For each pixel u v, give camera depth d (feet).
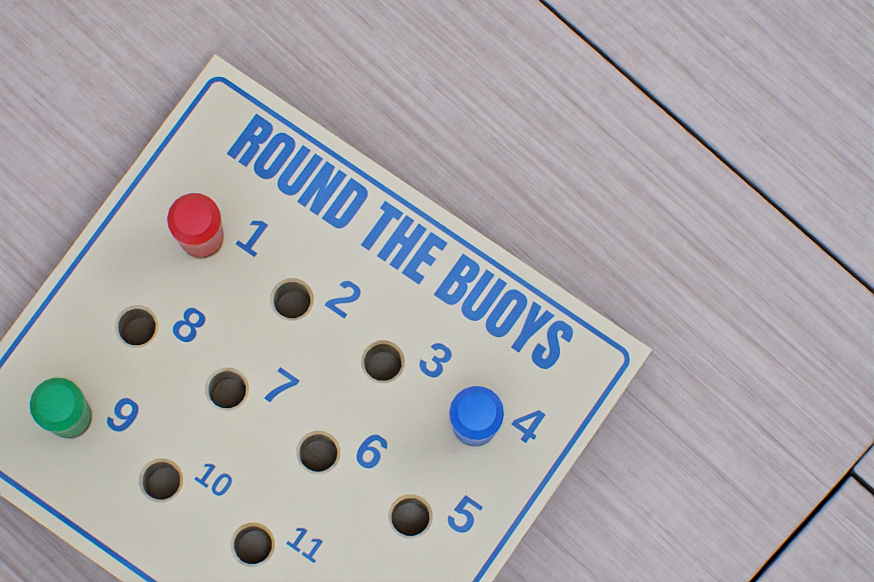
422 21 2.589
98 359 2.435
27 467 2.413
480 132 2.565
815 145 2.563
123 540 2.398
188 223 2.361
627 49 2.584
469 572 2.393
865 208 2.550
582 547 2.477
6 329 2.521
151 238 2.460
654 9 2.593
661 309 2.527
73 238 2.540
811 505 2.486
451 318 2.444
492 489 2.410
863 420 2.504
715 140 2.564
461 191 2.552
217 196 2.469
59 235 2.541
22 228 2.542
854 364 2.516
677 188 2.553
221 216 2.465
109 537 2.399
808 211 2.549
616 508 2.485
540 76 2.577
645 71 2.579
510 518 2.404
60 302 2.446
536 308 2.447
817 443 2.499
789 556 2.476
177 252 2.457
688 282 2.533
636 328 2.523
